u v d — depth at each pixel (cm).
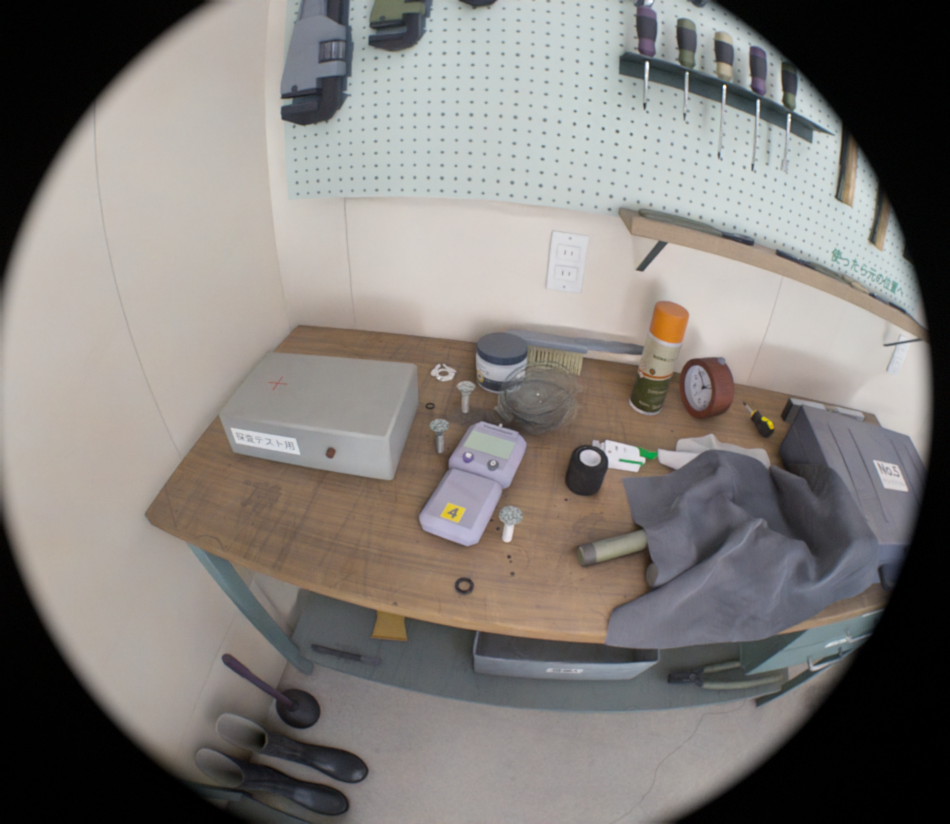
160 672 53.6
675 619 43.7
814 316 69.6
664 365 68.4
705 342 81.4
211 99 50.9
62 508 37.4
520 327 89.3
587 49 50.5
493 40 52.8
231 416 59.7
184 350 64.4
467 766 86.4
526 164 66.7
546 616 45.8
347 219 81.3
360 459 60.2
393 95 62.1
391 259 85.4
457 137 65.8
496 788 80.0
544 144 63.8
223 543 51.3
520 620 45.5
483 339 78.8
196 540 51.3
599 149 62.1
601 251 75.8
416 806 74.4
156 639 54.9
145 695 47.1
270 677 98.2
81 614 37.4
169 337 59.9
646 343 70.0
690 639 41.3
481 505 54.8
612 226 72.3
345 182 74.2
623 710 86.4
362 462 60.5
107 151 34.3
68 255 34.2
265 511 56.4
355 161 71.3
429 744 92.1
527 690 94.3
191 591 68.1
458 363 86.3
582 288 81.2
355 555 52.1
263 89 63.5
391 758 87.4
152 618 55.0
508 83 57.8
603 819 66.7
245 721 69.1
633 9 42.6
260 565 49.6
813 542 45.4
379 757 87.3
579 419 73.8
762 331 76.0
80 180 31.6
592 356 89.8
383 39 51.5
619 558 51.9
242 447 63.4
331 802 69.2
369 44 52.5
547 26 49.1
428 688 94.8
